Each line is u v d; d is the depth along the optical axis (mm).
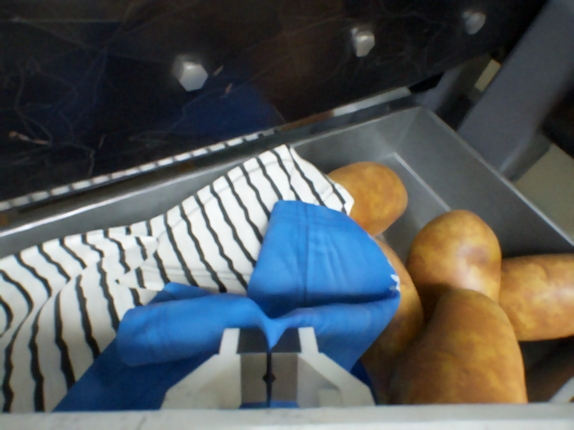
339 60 184
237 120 179
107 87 131
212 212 232
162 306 145
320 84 190
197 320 133
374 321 159
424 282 231
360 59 192
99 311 175
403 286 212
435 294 224
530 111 263
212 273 198
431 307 225
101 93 132
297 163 259
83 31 113
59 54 115
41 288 227
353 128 296
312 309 141
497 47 260
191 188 245
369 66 200
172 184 232
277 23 148
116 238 235
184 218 229
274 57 161
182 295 165
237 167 247
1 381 157
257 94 172
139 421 74
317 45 169
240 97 168
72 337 166
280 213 209
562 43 233
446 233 224
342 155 321
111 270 201
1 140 126
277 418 75
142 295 184
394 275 197
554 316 223
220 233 224
